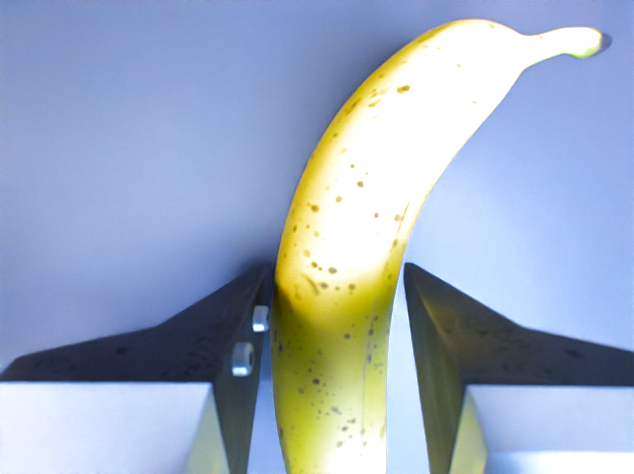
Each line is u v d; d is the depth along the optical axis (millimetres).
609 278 195
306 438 115
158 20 162
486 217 185
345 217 108
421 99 109
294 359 114
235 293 106
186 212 173
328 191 110
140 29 162
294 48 168
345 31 169
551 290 193
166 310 177
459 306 97
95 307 174
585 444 59
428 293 104
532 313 193
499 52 115
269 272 128
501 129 180
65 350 80
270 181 174
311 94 171
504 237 187
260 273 120
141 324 177
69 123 164
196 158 170
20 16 157
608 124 185
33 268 170
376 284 111
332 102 172
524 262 190
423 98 109
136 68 164
